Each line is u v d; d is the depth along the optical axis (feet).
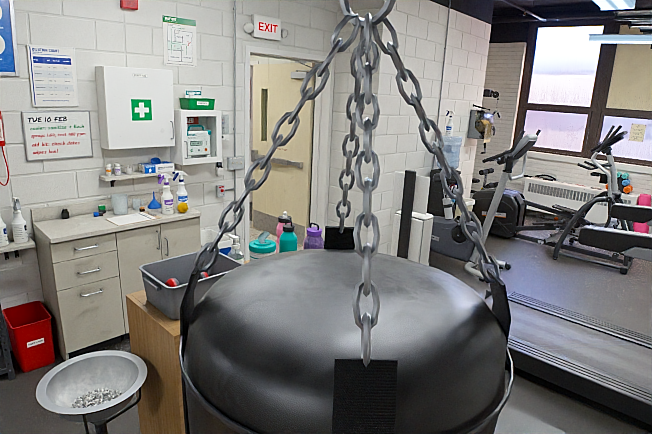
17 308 9.263
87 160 9.813
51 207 9.405
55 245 8.430
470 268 15.080
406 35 14.331
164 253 10.253
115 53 9.743
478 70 18.598
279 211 17.855
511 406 8.558
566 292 14.074
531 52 23.012
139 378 4.552
